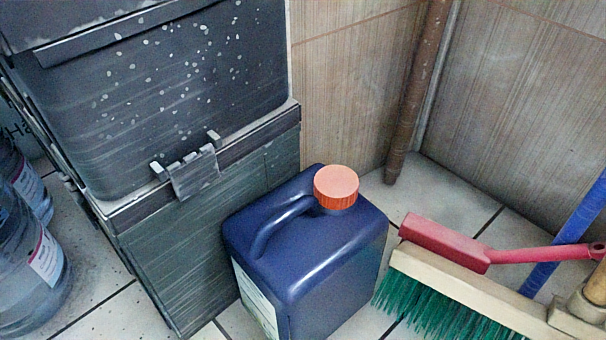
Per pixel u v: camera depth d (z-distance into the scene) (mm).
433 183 794
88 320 616
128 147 347
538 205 705
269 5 370
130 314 622
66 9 256
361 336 596
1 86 563
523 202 726
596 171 600
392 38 601
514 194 731
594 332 444
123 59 302
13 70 292
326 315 516
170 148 380
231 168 448
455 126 750
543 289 644
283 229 466
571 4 515
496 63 629
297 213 441
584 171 614
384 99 686
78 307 630
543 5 539
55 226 732
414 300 570
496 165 727
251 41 378
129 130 338
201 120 388
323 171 483
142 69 317
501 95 650
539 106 614
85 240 712
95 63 289
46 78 273
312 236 459
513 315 488
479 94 679
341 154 719
